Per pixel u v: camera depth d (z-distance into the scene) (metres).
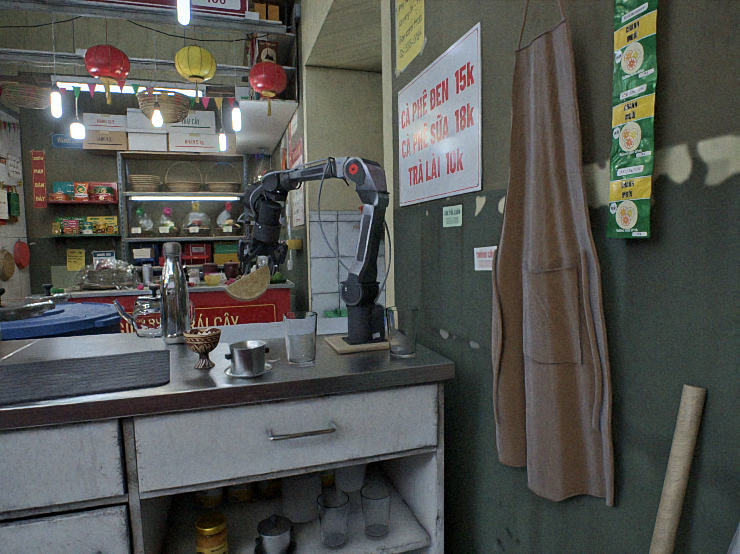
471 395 1.088
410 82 1.349
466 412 1.115
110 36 5.008
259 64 3.035
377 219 1.063
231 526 1.085
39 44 4.804
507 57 0.895
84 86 3.827
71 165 4.989
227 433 0.832
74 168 5.000
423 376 0.928
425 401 0.951
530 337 0.794
